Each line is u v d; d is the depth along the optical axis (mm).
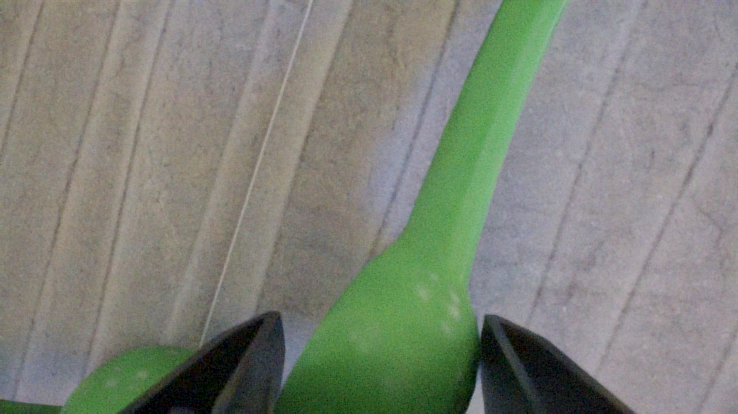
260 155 156
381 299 98
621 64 136
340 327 95
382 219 151
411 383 94
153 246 165
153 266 165
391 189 150
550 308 144
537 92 141
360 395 92
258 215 158
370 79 149
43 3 166
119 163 165
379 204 151
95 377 126
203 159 160
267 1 153
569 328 144
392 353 94
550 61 140
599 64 137
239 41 155
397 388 93
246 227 159
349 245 153
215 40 156
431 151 147
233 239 160
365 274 101
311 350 94
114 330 170
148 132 163
